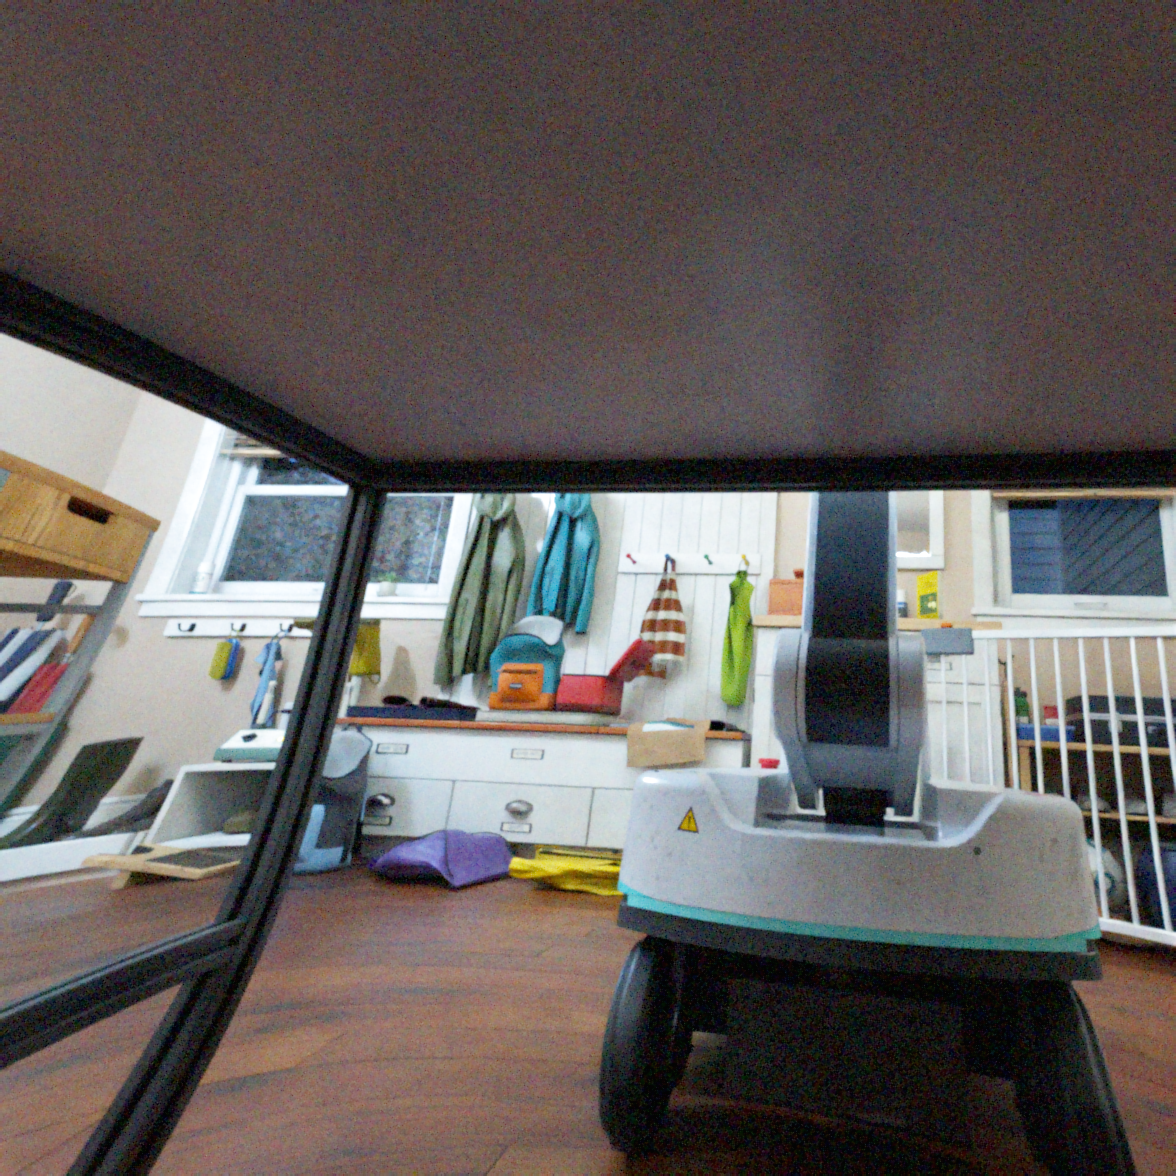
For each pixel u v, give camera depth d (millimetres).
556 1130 846
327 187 509
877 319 612
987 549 2853
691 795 846
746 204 493
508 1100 906
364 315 652
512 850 2262
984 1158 852
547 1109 884
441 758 2478
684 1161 795
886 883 759
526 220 520
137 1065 824
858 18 372
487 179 486
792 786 1269
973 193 475
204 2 417
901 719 887
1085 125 426
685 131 439
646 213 506
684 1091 921
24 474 1695
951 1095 751
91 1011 745
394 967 1365
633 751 2345
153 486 3538
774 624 2409
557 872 2004
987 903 758
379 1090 958
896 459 882
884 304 591
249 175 511
